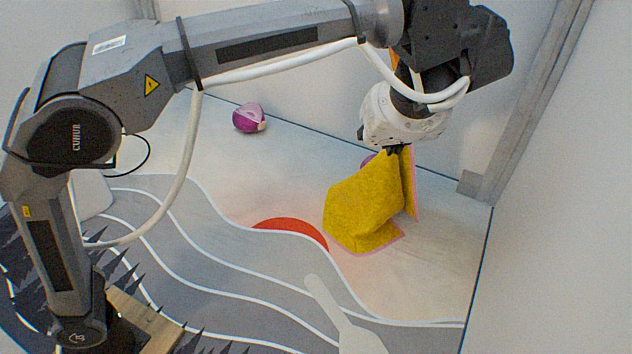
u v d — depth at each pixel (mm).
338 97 794
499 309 436
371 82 737
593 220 272
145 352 510
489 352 404
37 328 527
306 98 834
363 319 574
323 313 579
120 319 474
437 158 779
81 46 267
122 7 799
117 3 782
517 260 443
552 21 500
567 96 462
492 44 336
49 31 661
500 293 460
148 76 239
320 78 784
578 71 442
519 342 328
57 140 234
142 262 624
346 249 659
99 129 241
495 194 718
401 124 403
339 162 811
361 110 472
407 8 282
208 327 555
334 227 686
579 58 453
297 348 540
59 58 258
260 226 689
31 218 288
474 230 699
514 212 551
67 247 327
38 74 257
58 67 248
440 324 571
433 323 572
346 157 822
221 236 670
